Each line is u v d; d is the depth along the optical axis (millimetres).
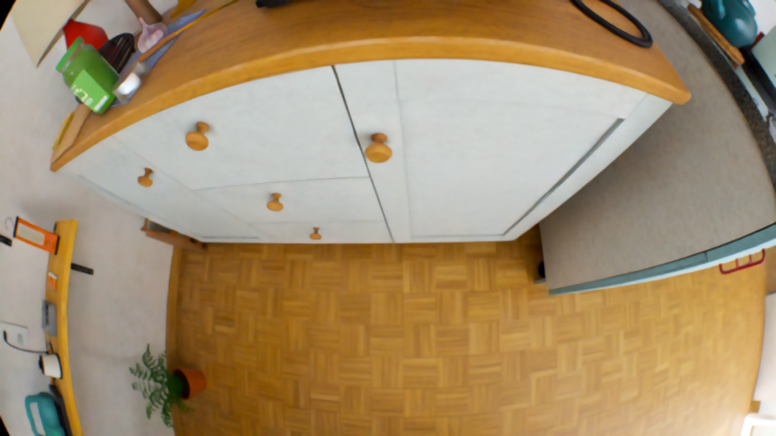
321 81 227
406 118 298
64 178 370
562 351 846
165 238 805
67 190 390
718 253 205
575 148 335
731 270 380
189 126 259
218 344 903
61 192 362
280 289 973
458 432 777
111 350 521
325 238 803
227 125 272
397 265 985
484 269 964
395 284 964
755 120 104
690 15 152
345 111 272
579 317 880
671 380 716
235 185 436
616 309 872
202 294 973
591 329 859
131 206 498
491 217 639
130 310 675
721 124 175
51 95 226
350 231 727
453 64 210
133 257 731
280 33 194
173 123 245
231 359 883
